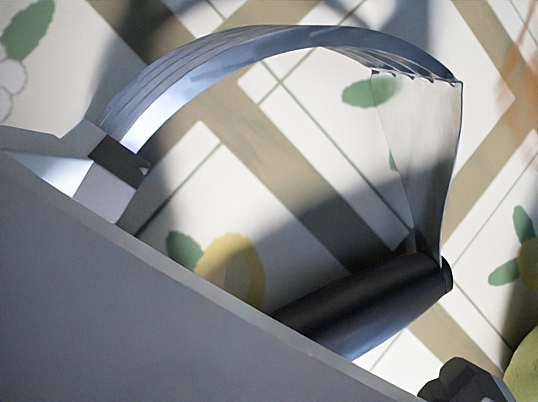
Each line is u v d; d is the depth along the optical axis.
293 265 0.195
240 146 0.182
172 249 0.173
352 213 0.206
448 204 0.228
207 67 0.122
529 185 0.247
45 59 0.145
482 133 0.229
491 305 0.246
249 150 0.183
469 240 0.233
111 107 0.149
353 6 0.192
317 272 0.200
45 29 0.144
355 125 0.199
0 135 0.063
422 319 0.230
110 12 0.154
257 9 0.177
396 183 0.211
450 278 0.201
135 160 0.091
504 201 0.240
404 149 0.195
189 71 0.121
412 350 0.227
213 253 0.180
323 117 0.192
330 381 0.053
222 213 0.180
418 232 0.204
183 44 0.167
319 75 0.189
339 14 0.189
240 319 0.052
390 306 0.186
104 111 0.148
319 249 0.199
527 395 0.212
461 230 0.230
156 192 0.168
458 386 0.121
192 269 0.177
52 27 0.145
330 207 0.201
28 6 0.140
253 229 0.186
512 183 0.241
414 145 0.189
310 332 0.174
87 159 0.078
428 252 0.203
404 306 0.189
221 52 0.123
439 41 0.212
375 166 0.206
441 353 0.238
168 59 0.144
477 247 0.236
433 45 0.211
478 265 0.238
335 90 0.193
